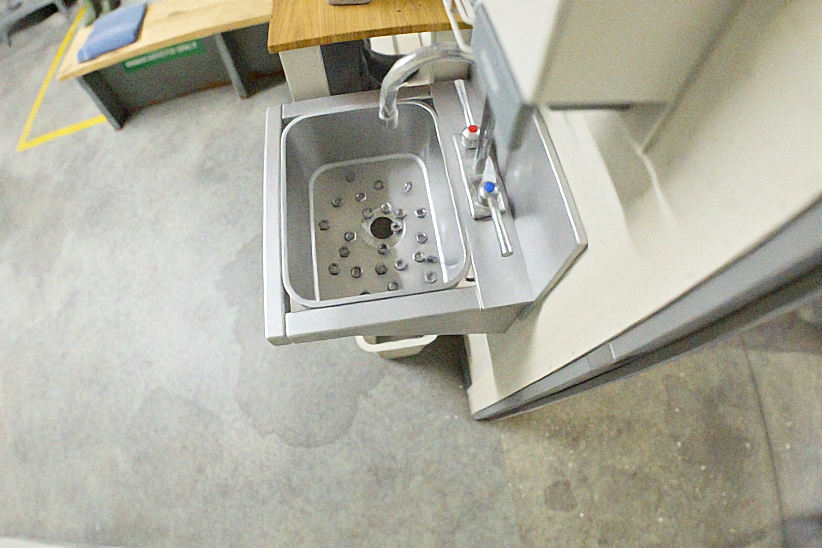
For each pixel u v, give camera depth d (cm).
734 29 17.2
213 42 161.6
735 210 20.0
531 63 20.3
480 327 67.8
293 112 68.3
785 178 16.0
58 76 135.1
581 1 16.0
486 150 56.6
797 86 14.0
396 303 55.9
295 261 61.7
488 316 62.4
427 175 77.7
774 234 17.8
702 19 16.8
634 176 30.7
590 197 38.8
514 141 26.6
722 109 19.4
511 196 59.9
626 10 16.5
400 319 55.2
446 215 67.0
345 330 54.9
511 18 21.6
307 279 66.6
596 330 40.3
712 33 17.6
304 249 67.7
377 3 62.8
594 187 37.6
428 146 74.1
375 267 70.7
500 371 85.2
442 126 66.9
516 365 72.3
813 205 15.0
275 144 65.7
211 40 160.3
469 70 75.2
